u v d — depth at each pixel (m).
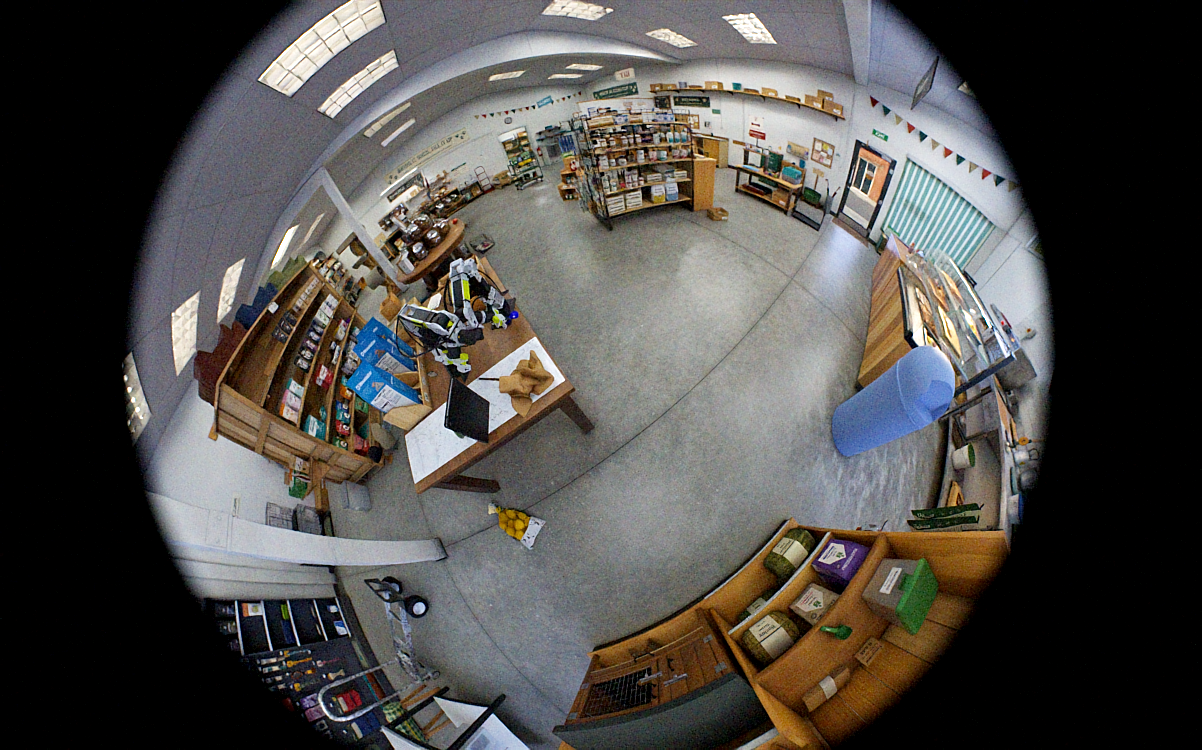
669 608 0.727
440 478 0.796
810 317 1.512
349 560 0.363
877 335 0.883
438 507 1.349
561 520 1.213
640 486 1.245
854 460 0.779
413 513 1.325
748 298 1.784
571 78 3.871
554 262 2.637
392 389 0.799
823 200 2.439
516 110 4.753
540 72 2.965
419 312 0.734
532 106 4.848
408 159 4.024
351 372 1.934
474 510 1.317
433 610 0.747
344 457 1.235
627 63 2.645
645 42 1.385
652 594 0.820
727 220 2.547
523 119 5.196
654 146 1.934
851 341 1.240
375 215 4.586
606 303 2.085
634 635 0.620
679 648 0.354
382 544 0.677
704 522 1.021
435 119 3.464
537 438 1.551
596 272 2.359
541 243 2.995
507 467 1.471
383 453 1.548
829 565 0.262
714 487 1.123
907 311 0.443
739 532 0.910
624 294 2.100
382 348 0.871
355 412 1.686
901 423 0.340
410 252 2.185
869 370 0.847
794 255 1.968
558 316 2.126
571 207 3.562
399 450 1.706
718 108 2.791
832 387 1.145
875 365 0.775
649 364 1.674
